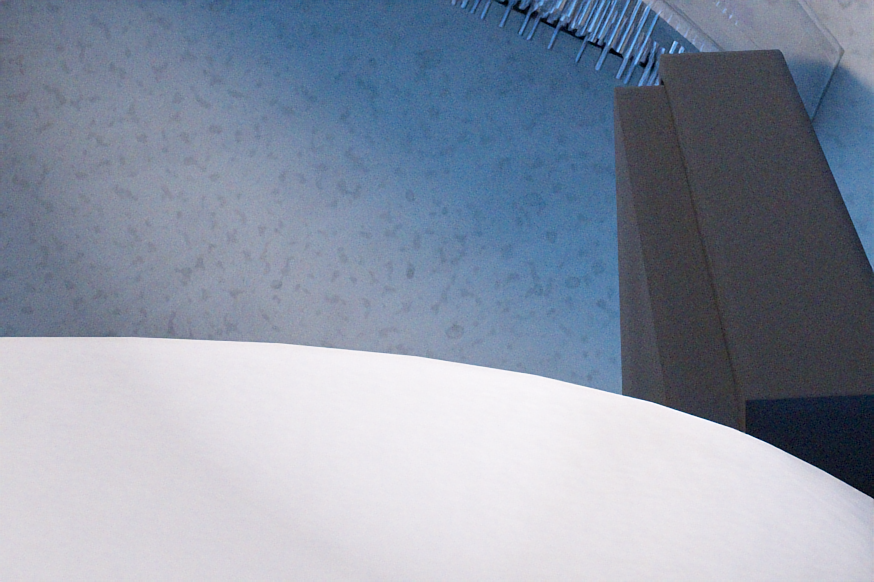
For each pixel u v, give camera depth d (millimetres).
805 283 80
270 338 357
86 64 369
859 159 345
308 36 363
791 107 98
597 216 351
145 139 365
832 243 83
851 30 348
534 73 356
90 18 370
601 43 337
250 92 363
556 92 355
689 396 75
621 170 103
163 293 361
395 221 356
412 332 353
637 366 95
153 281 362
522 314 351
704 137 95
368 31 361
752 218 86
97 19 369
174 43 367
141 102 366
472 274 353
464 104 357
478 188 355
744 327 76
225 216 361
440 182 356
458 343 352
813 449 71
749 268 81
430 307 353
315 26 363
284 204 360
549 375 349
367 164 358
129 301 362
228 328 358
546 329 350
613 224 350
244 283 359
